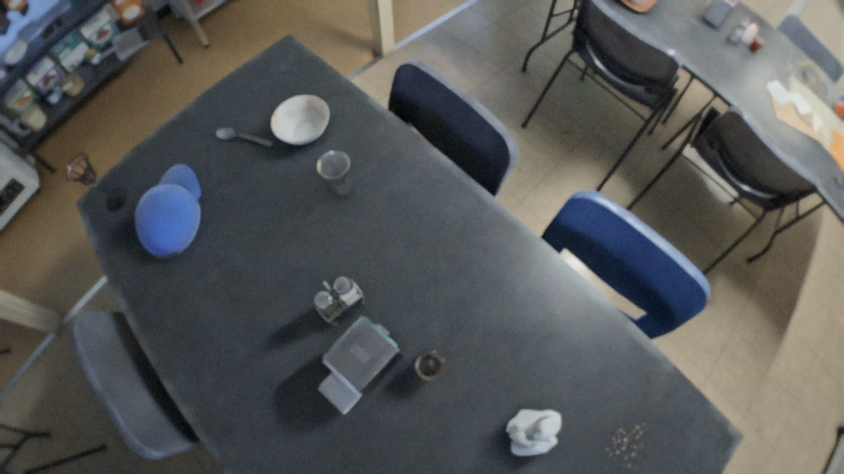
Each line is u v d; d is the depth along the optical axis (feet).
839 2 4.977
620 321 2.811
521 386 2.651
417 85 3.551
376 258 3.022
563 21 7.586
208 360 2.711
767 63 4.063
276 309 2.870
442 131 3.714
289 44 3.954
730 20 4.383
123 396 2.489
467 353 2.747
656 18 4.234
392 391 2.649
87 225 3.150
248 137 3.423
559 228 3.255
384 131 3.471
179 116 3.610
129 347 2.956
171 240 2.899
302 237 3.091
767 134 3.555
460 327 2.819
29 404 4.543
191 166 3.368
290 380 2.671
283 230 3.114
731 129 3.666
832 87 4.031
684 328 5.121
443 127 3.672
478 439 2.516
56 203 6.015
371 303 2.890
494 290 2.921
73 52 5.872
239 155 3.400
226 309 2.865
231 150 3.424
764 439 4.364
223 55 7.273
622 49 4.190
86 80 5.945
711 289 5.335
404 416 2.583
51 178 6.248
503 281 2.947
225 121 3.559
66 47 5.668
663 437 2.456
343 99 3.623
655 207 5.881
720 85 3.810
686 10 4.370
